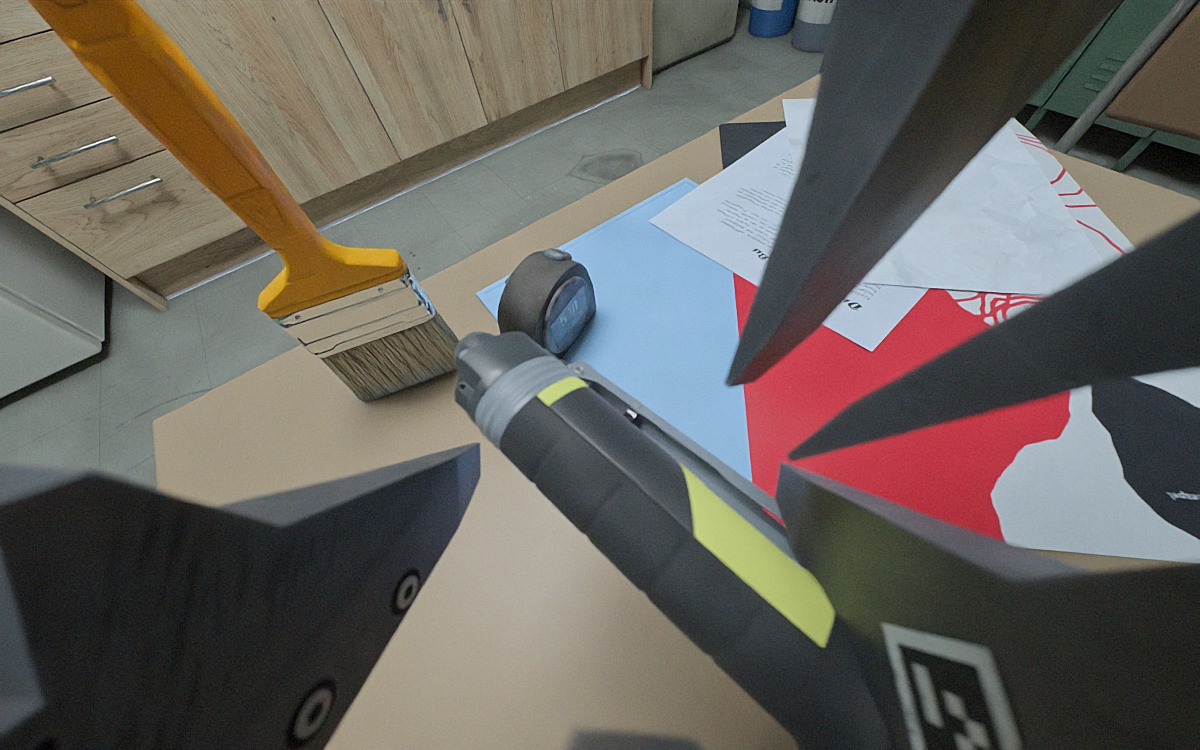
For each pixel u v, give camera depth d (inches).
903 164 2.16
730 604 3.05
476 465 4.19
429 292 13.72
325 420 11.28
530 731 7.30
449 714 7.53
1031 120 60.01
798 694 2.84
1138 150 53.61
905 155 2.11
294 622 2.19
